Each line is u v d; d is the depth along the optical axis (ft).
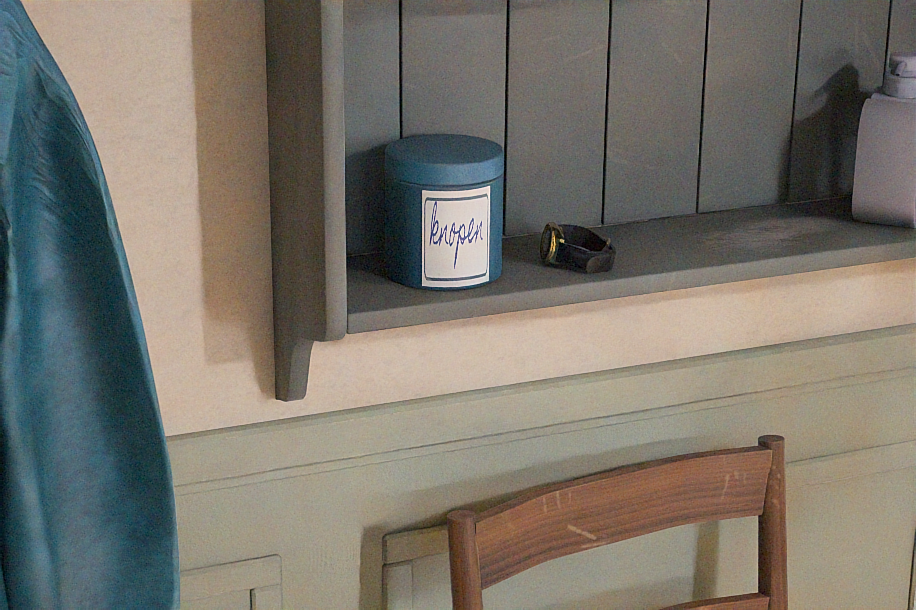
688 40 5.407
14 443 3.342
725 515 5.768
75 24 4.715
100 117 4.820
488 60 5.175
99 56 4.766
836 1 5.564
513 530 5.352
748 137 5.600
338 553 5.543
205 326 5.131
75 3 4.697
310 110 4.621
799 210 5.666
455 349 5.470
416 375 5.447
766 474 5.757
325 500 5.465
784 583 5.847
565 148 5.364
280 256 5.049
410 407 5.422
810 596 6.347
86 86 4.778
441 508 5.635
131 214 4.940
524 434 5.634
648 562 6.020
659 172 5.516
